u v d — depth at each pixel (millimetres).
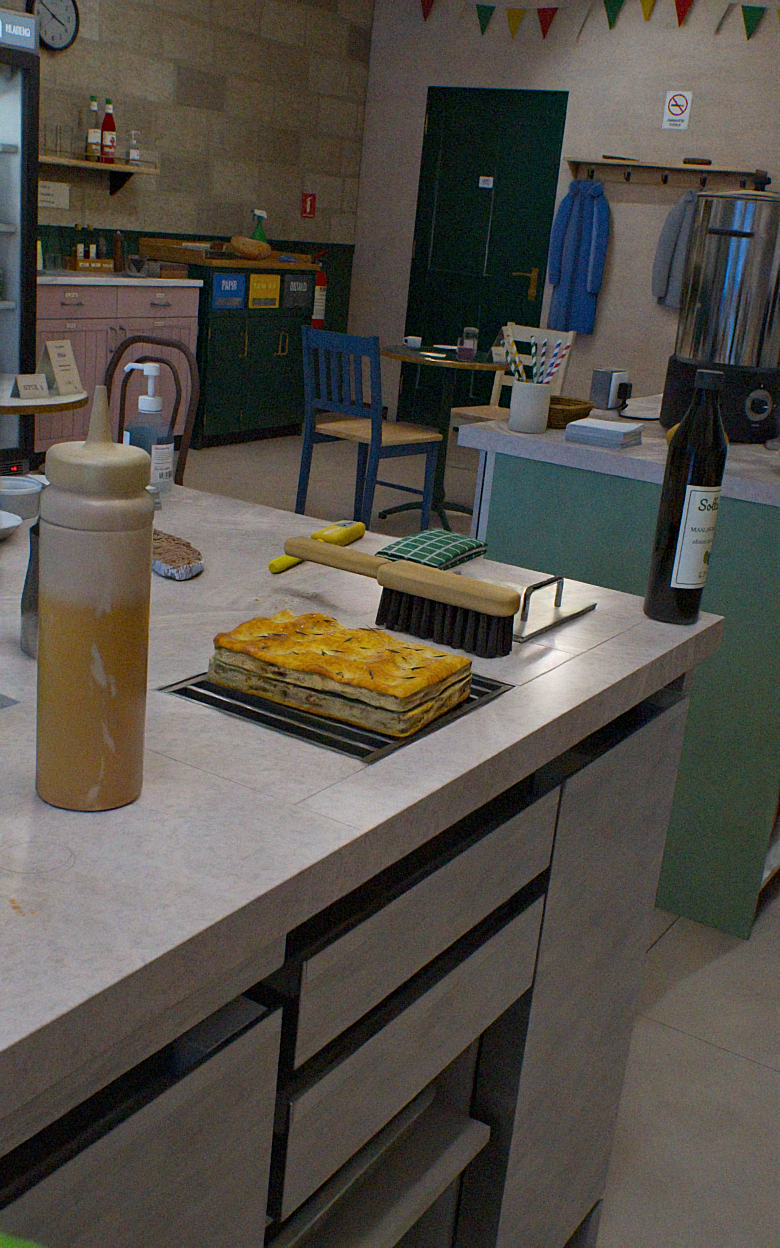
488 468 2684
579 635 1356
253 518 1724
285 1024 916
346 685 1051
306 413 5315
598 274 7679
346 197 8459
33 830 836
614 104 7526
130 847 826
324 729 1069
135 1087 824
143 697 872
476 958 1153
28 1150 749
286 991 913
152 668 1142
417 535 1618
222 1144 860
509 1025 1327
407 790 948
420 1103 1275
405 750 1019
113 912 750
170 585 1391
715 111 7230
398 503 6248
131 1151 773
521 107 7835
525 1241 1479
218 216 7479
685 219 7368
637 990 1624
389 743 1036
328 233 8393
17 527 1509
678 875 2637
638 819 1459
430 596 1273
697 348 2810
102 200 6712
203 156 7261
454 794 982
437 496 5888
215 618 1296
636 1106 2057
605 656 1296
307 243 8215
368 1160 1192
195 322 6796
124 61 6614
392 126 8324
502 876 1160
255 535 1637
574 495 2592
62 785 860
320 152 8125
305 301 7518
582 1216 1660
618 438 2575
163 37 6800
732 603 2461
